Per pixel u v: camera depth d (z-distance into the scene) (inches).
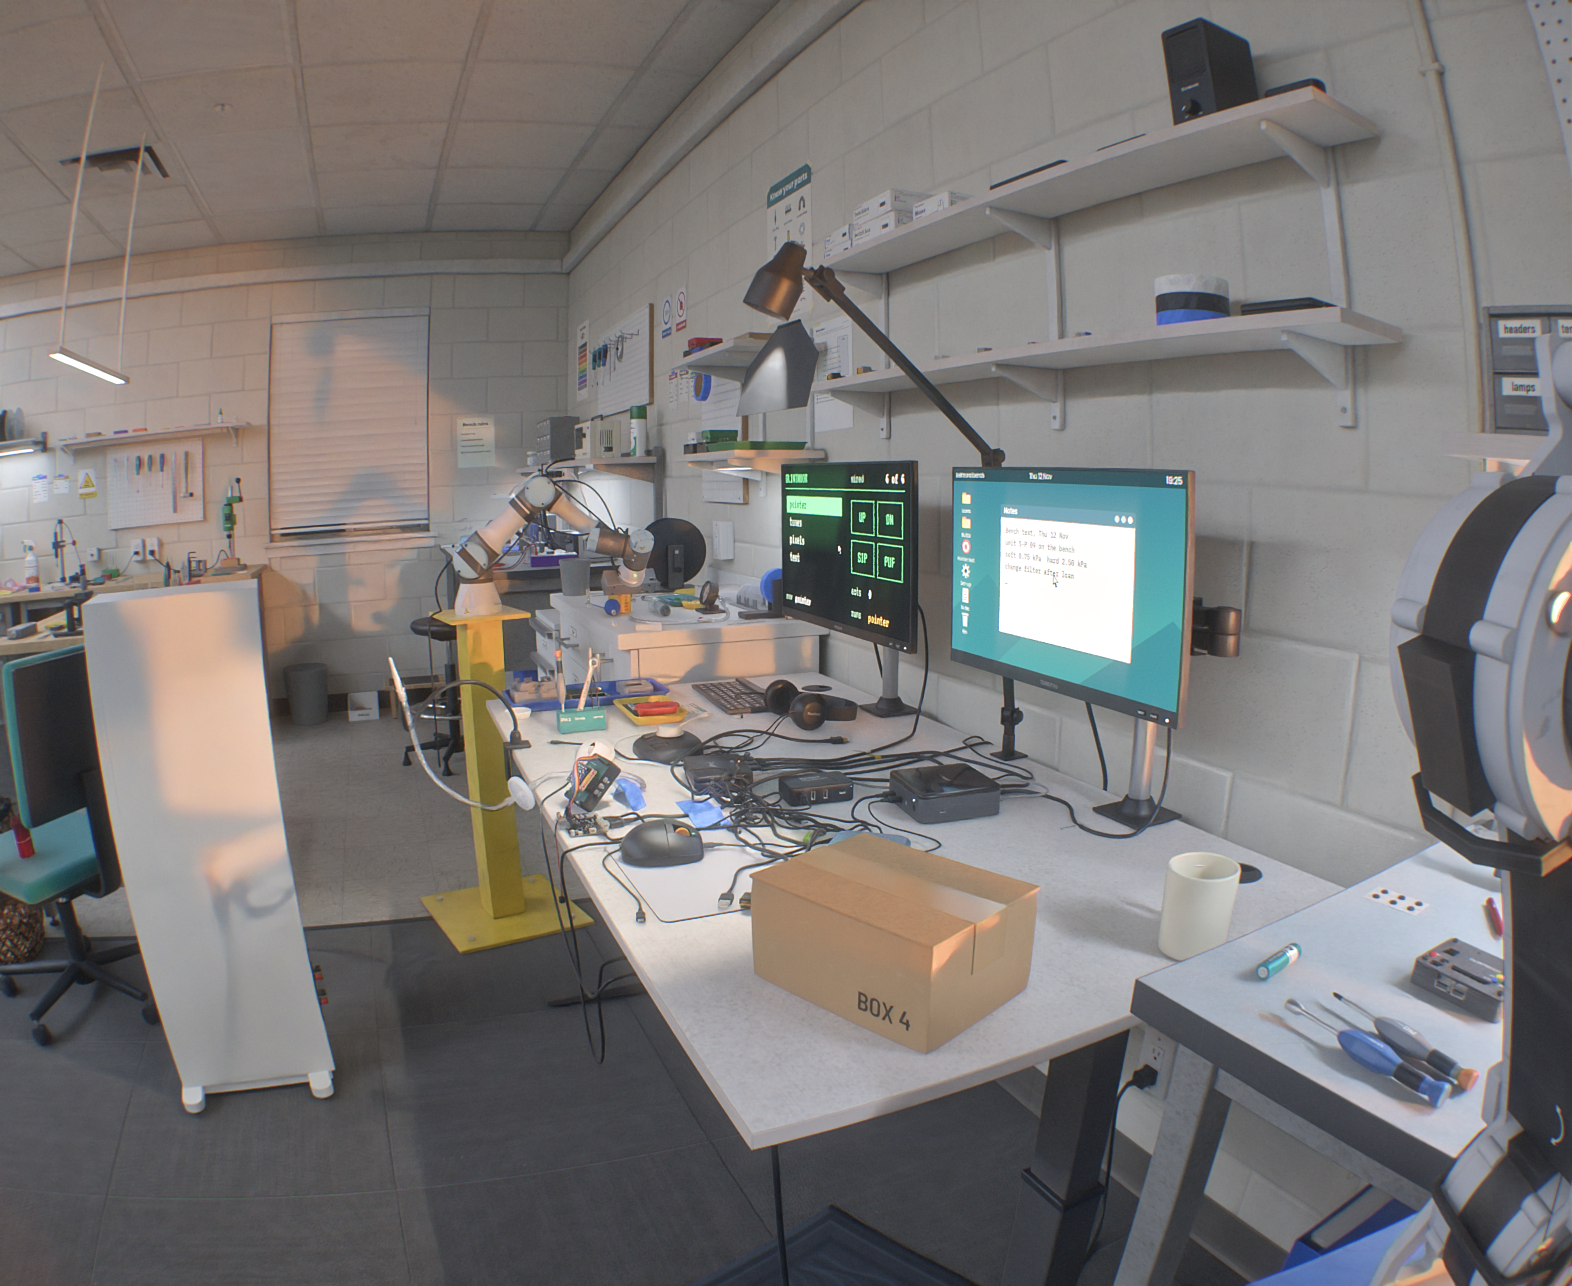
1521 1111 7.56
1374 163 35.98
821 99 89.13
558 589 141.96
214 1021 62.91
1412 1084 17.57
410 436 200.09
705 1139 66.24
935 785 53.80
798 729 73.57
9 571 163.27
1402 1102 17.41
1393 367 37.79
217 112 104.50
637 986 87.95
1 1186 43.42
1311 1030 21.45
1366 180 36.81
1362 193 37.18
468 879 114.74
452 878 114.75
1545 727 5.36
